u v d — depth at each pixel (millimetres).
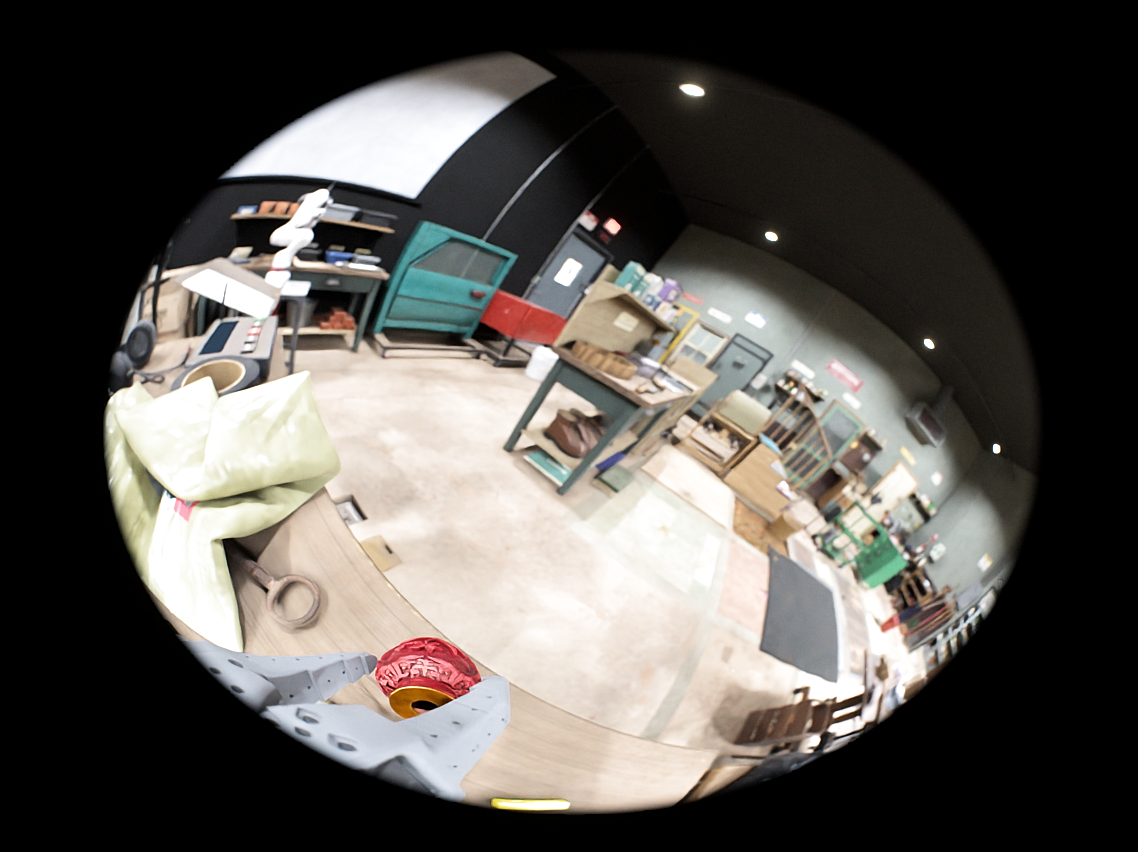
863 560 2310
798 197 1594
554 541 1230
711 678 693
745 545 1908
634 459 2415
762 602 1313
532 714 83
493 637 680
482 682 51
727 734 316
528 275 3208
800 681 620
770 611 1235
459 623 678
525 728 69
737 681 672
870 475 3696
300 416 140
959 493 1958
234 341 162
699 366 2954
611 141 1645
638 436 2308
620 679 645
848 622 1262
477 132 926
